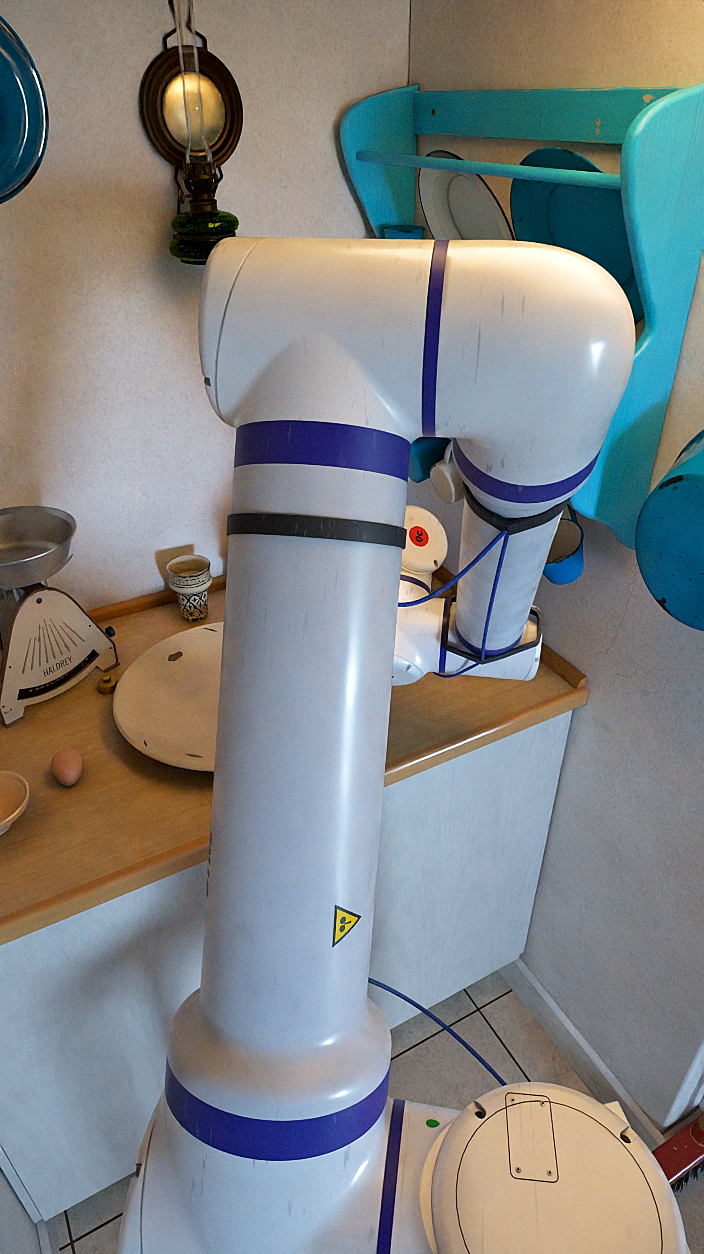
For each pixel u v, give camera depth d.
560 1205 0.489
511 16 1.039
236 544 0.498
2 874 0.982
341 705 0.483
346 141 1.222
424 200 1.204
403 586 1.024
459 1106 1.595
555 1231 0.477
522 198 1.004
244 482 0.491
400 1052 1.687
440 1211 0.487
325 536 0.469
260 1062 0.488
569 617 1.276
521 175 0.941
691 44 0.834
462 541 0.750
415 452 1.346
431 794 1.244
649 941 1.328
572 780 1.395
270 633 0.479
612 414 0.512
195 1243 0.491
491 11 1.067
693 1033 1.293
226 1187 0.481
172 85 1.092
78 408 1.265
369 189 1.275
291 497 0.471
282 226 1.278
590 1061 1.582
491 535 0.671
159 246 1.204
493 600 0.742
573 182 0.877
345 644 0.481
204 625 1.360
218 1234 0.484
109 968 1.078
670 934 1.275
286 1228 0.481
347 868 0.498
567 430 0.493
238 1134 0.477
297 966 0.490
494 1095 0.543
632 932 1.363
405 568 1.031
